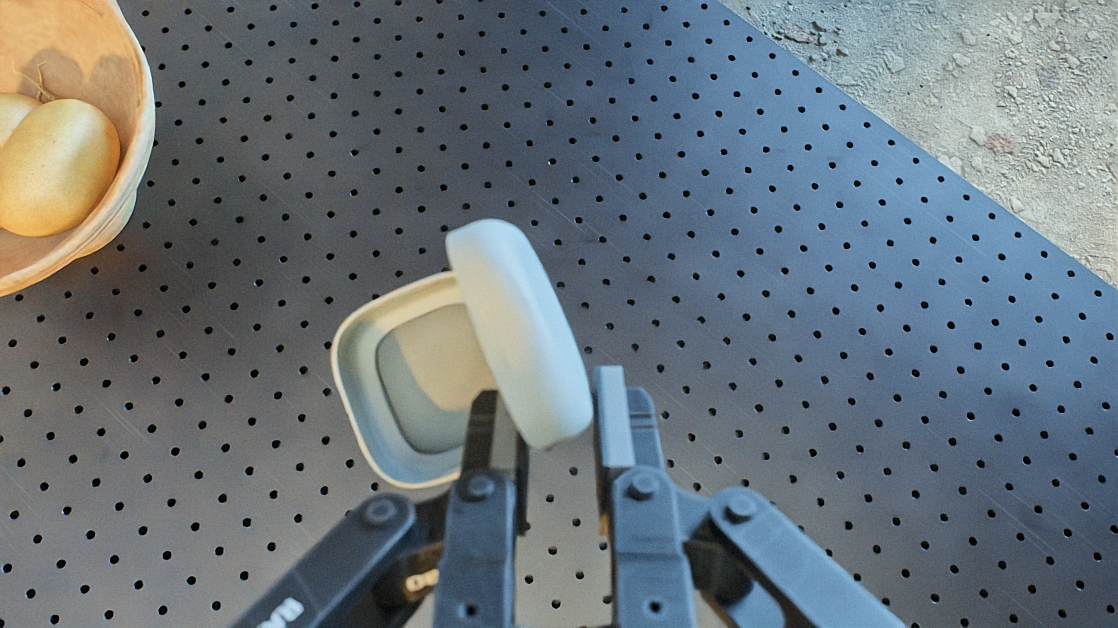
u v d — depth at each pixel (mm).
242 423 504
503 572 115
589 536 491
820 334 537
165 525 484
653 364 525
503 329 138
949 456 514
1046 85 1635
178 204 546
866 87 1621
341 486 495
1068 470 514
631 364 524
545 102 580
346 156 561
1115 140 1606
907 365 531
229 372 513
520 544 488
